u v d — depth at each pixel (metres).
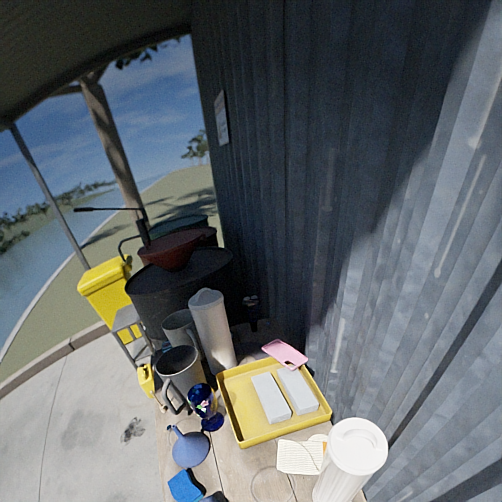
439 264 0.244
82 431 1.778
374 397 0.610
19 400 2.002
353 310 0.527
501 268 0.165
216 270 0.818
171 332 0.675
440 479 0.459
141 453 1.688
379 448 0.391
